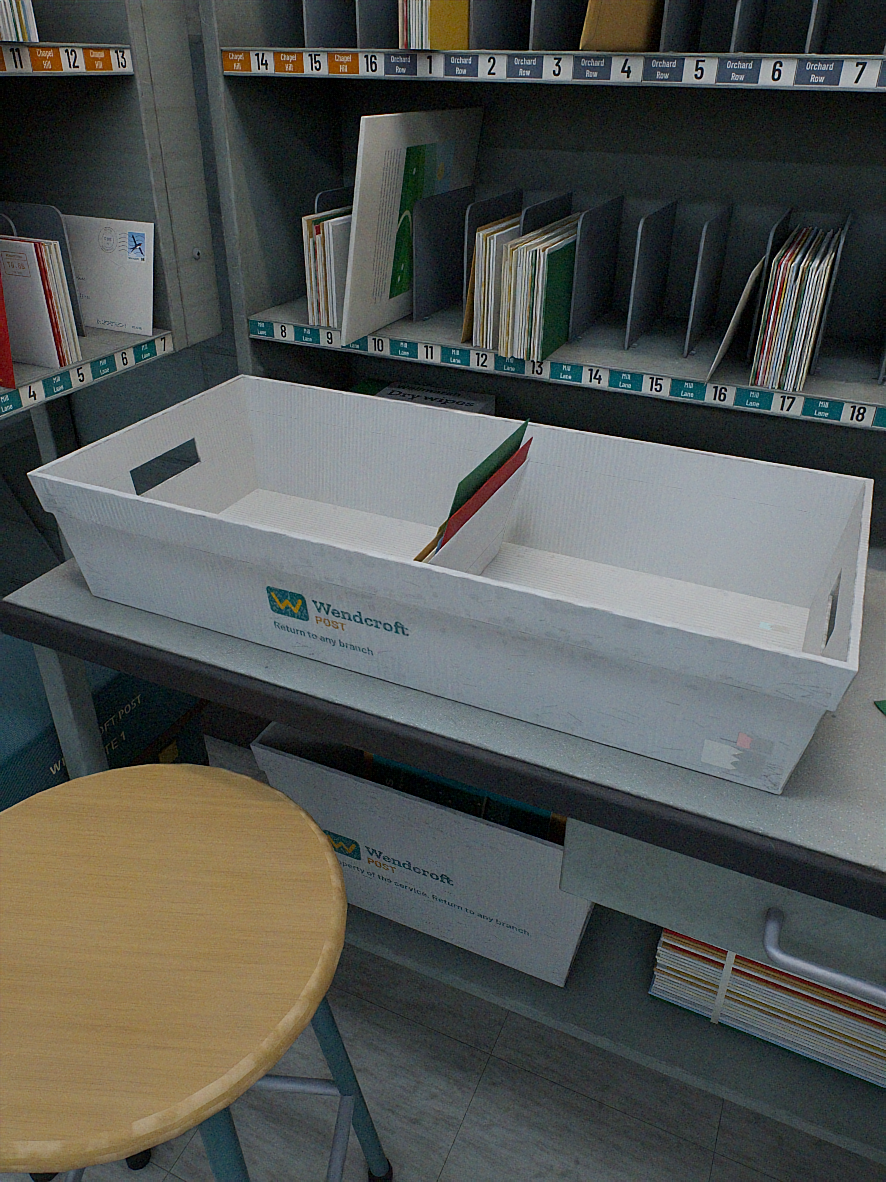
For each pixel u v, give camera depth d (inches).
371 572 24.61
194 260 37.26
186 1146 43.85
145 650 28.70
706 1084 41.61
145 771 29.50
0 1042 21.39
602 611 21.99
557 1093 46.36
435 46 30.54
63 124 34.59
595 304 38.50
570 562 33.89
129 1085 20.52
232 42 34.59
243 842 26.94
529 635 23.73
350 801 43.69
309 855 26.50
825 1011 40.42
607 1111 45.60
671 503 31.96
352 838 45.63
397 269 37.23
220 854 26.54
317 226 36.15
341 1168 34.36
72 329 32.61
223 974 23.06
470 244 36.46
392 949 47.35
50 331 31.63
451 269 40.91
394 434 35.58
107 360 34.28
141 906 24.94
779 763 22.70
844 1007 39.82
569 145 38.84
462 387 46.49
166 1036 21.57
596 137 38.24
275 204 39.35
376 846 45.11
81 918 24.56
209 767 29.72
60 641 30.20
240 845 26.84
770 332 30.93
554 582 32.57
